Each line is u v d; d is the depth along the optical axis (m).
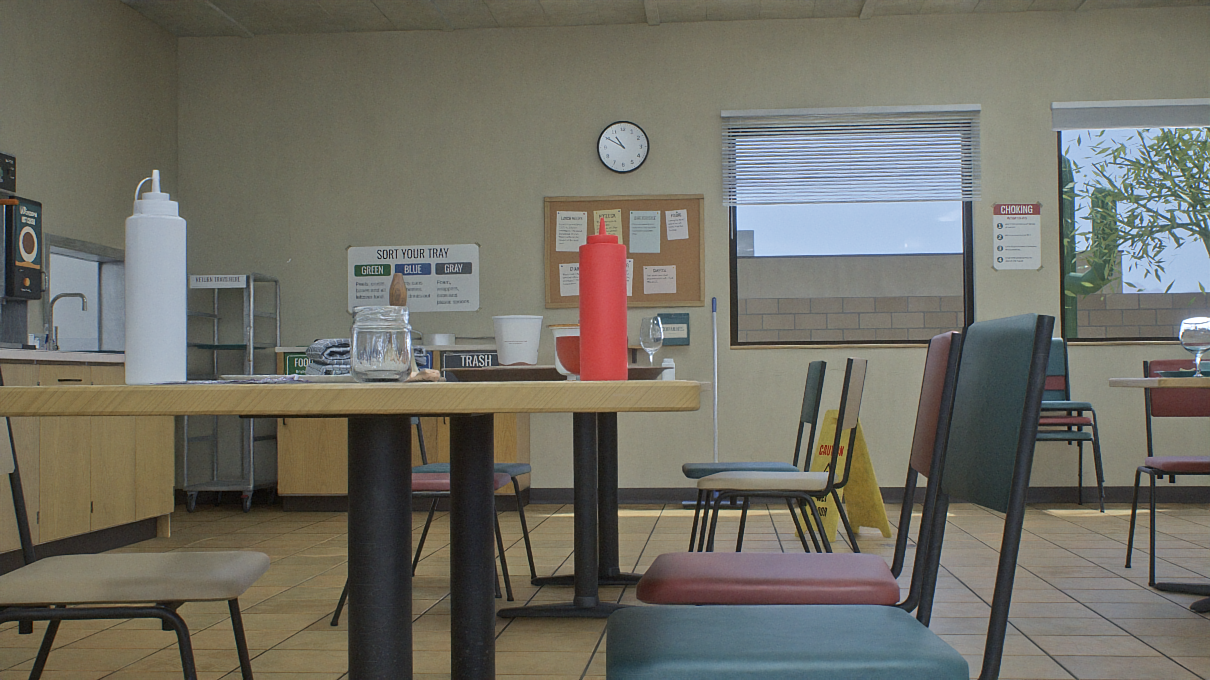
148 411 1.456
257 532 7.227
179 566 2.379
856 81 8.715
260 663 3.808
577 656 3.867
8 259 5.895
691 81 8.803
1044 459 8.551
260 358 8.987
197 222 9.049
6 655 3.955
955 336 2.107
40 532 5.670
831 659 1.530
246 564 2.390
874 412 8.646
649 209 8.789
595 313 1.615
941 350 2.222
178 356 1.679
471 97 8.919
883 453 8.634
